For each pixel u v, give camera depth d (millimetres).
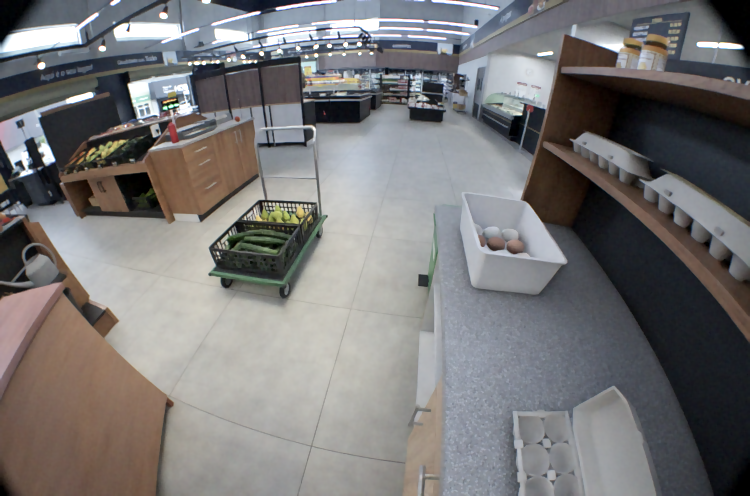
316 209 2052
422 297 1749
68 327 548
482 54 8271
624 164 422
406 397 1209
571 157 549
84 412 516
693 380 294
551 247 556
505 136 6723
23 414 301
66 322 543
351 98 6580
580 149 606
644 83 297
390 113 9136
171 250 2135
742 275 169
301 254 1791
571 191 775
